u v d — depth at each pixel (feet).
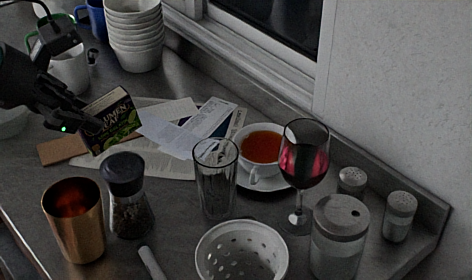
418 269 3.091
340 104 3.016
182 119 3.496
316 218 2.385
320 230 2.367
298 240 2.763
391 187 2.901
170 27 4.006
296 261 2.666
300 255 2.693
